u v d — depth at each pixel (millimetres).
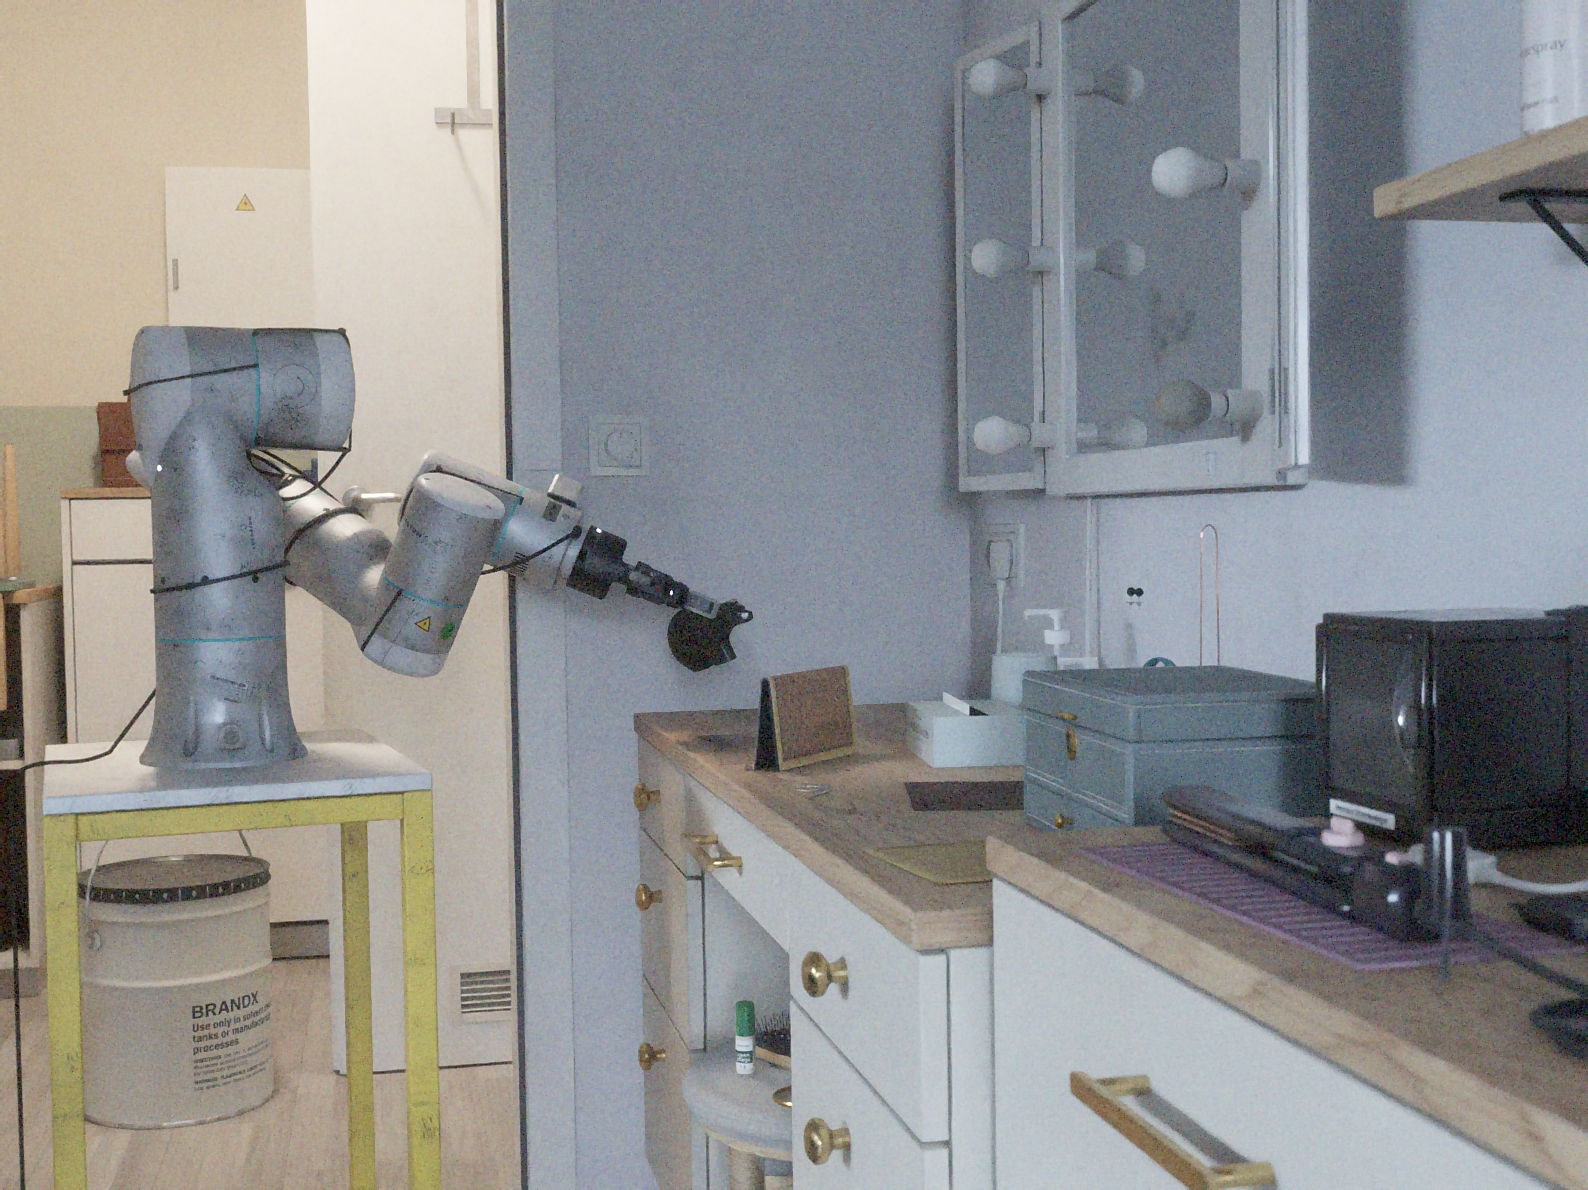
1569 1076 625
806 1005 1465
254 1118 3129
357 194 3313
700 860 1729
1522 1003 720
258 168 4327
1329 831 885
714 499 2447
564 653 2395
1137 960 914
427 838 1691
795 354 2464
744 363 2450
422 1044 1695
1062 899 1003
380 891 3362
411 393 3345
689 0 2419
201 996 3097
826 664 2487
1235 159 1597
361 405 3327
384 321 3331
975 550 2500
